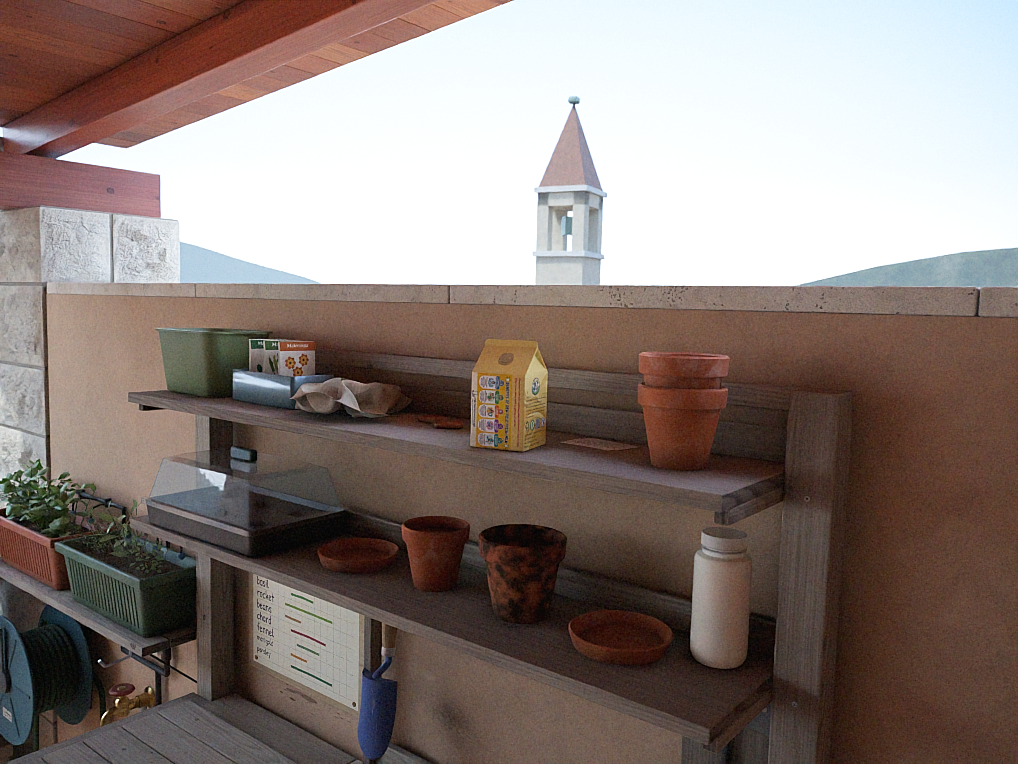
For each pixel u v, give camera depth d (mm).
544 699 1370
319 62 2255
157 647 1846
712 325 1146
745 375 1120
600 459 1057
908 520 1001
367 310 1589
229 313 1882
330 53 2193
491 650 1088
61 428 2467
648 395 994
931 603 990
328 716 1735
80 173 2674
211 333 1569
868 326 1018
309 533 1532
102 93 2279
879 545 1024
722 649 1036
